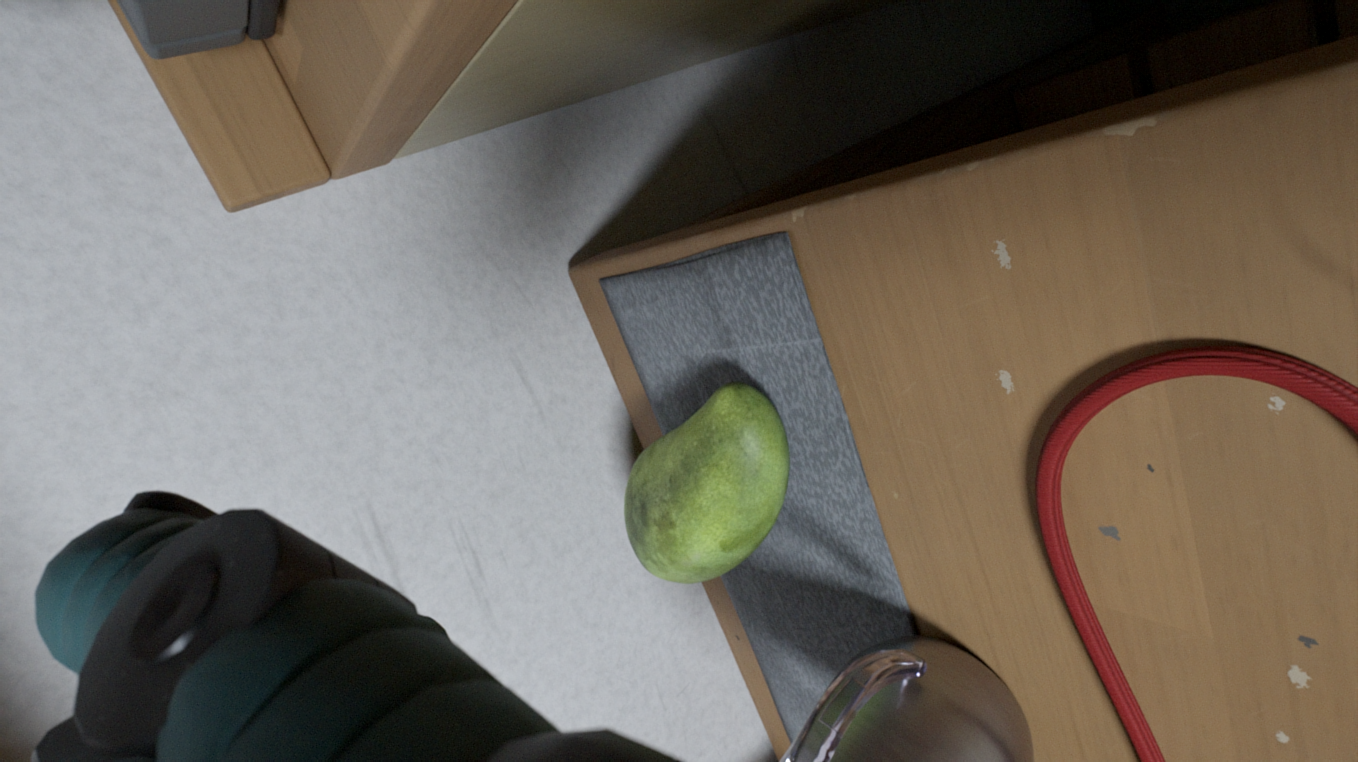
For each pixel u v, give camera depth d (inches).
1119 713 8.57
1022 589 9.22
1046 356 7.38
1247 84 5.21
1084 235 6.50
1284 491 6.18
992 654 10.30
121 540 2.26
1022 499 8.52
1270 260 5.48
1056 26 29.29
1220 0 27.49
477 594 15.18
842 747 9.42
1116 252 6.35
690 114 18.33
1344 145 4.85
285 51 11.34
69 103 11.18
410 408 14.31
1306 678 6.80
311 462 13.27
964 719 9.37
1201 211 5.69
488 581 15.32
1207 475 6.64
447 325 14.72
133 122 11.65
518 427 15.67
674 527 11.98
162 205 11.89
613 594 17.17
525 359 15.75
